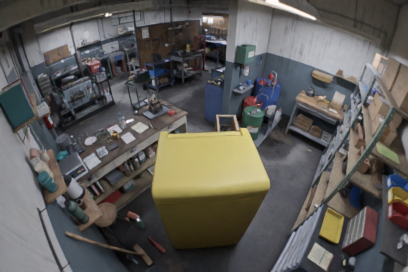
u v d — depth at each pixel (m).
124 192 2.369
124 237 1.812
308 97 3.130
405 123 0.995
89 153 1.804
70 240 0.815
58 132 3.579
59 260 0.520
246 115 3.148
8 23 0.514
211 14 7.036
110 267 1.134
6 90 0.695
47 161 1.073
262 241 1.982
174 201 1.138
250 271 1.701
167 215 1.272
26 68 2.684
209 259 1.830
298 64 3.172
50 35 3.884
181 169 1.234
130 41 6.384
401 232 0.518
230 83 2.949
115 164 1.855
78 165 1.567
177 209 1.216
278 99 3.923
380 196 0.949
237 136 1.524
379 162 1.132
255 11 2.461
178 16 7.456
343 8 1.976
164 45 4.879
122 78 5.978
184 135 1.576
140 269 1.689
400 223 0.541
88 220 1.216
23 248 0.336
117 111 4.228
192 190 1.115
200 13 7.386
